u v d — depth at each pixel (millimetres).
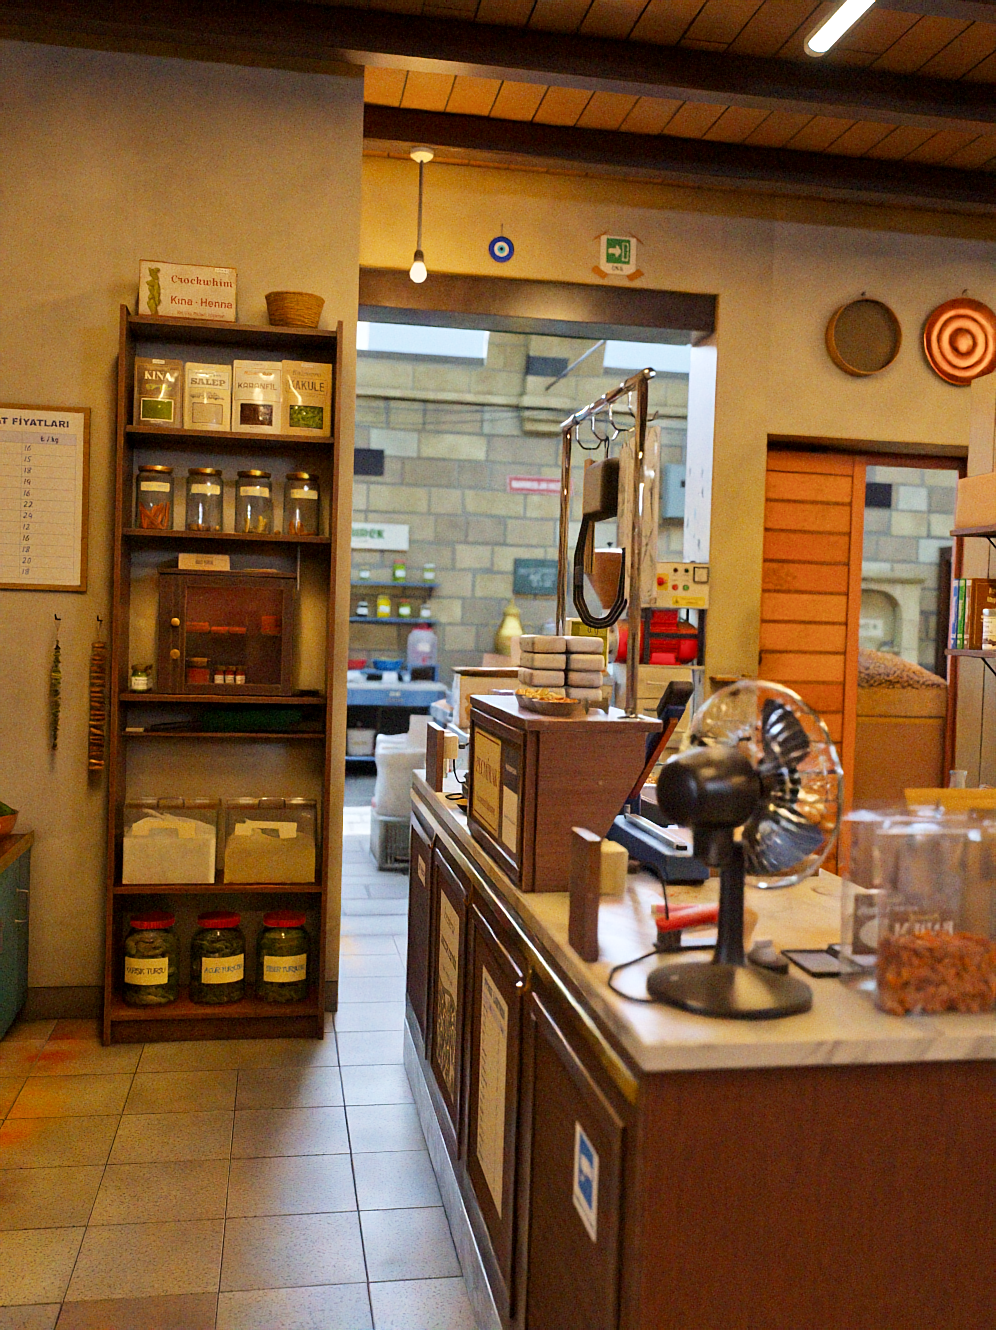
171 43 3934
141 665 3823
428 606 10743
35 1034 3834
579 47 3944
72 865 3970
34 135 3870
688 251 5300
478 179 5126
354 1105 3359
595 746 2077
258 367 3859
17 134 3861
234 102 3975
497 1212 2152
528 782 2068
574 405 10957
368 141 4555
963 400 5556
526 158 4673
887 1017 1456
